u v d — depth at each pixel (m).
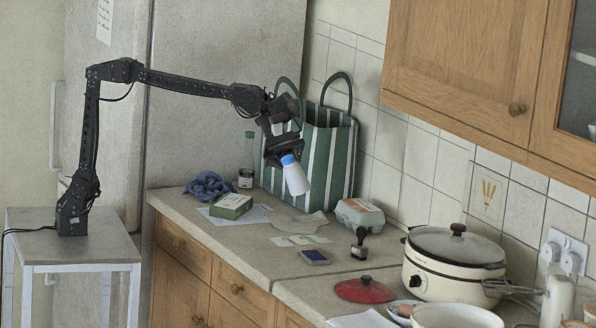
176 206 4.434
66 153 5.058
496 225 3.897
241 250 4.087
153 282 4.681
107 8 4.623
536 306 3.754
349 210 4.279
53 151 5.079
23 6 4.971
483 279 3.501
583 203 3.576
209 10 4.514
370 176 4.447
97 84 4.206
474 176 3.970
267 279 3.891
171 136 4.597
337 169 4.400
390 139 4.332
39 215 4.508
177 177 4.651
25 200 5.198
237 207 4.335
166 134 4.588
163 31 4.473
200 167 4.673
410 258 3.778
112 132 4.663
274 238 4.190
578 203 3.593
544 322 3.471
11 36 4.987
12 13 4.963
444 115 3.565
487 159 3.912
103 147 4.743
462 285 3.664
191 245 4.407
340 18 4.553
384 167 4.372
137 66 4.135
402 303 3.673
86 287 4.979
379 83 4.363
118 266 4.190
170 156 4.617
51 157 5.081
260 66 4.647
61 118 5.077
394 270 3.987
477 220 3.972
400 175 4.298
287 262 4.011
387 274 3.956
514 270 3.842
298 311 3.754
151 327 4.726
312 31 4.714
